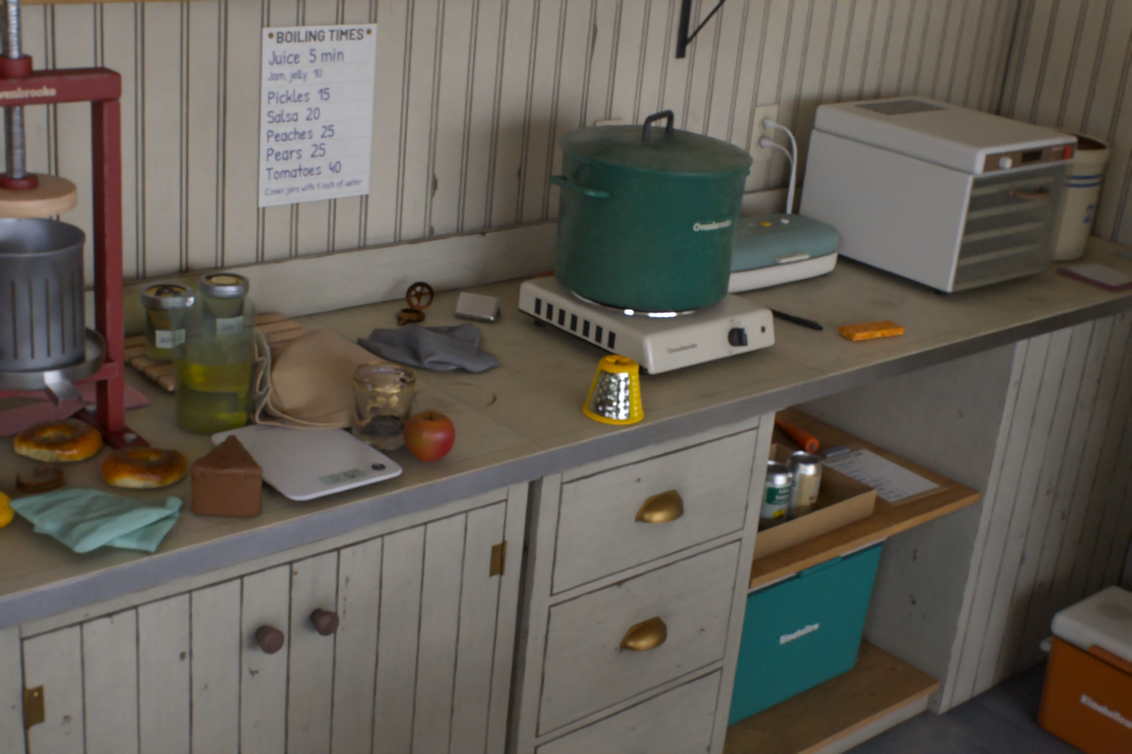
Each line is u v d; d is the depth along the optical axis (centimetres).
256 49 235.4
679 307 247.6
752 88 313.1
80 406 209.0
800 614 304.3
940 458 315.2
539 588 228.4
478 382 235.6
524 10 267.4
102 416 204.3
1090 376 321.5
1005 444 307.1
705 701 267.3
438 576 213.3
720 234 246.8
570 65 278.7
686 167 238.8
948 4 347.1
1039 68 364.6
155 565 176.7
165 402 217.6
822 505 295.5
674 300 246.8
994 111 373.6
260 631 194.2
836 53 326.9
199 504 186.2
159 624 184.5
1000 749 317.9
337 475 196.5
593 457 220.8
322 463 199.5
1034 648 348.1
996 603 328.0
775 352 260.7
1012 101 371.6
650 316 249.0
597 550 234.1
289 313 253.8
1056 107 363.1
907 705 323.3
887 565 330.6
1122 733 311.3
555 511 225.0
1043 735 324.3
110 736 185.2
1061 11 357.8
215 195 239.3
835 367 256.6
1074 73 358.1
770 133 320.6
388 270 264.5
